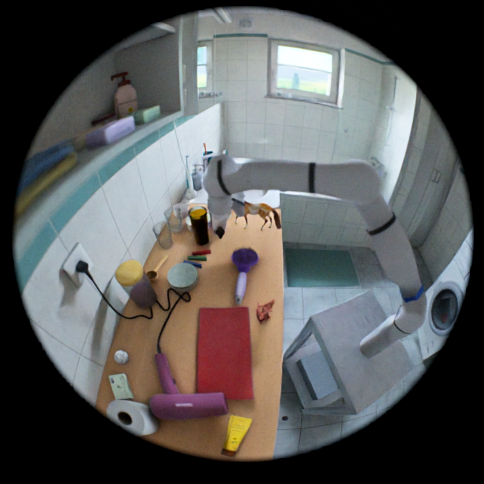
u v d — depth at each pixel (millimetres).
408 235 1844
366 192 335
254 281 705
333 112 1773
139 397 375
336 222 1868
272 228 910
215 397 363
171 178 946
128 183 598
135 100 408
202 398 357
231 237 866
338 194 364
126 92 371
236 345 525
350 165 335
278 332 564
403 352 537
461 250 827
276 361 494
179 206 974
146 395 386
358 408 411
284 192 1723
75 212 371
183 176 1102
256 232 890
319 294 1630
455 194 1233
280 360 496
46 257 279
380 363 531
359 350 593
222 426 341
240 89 1743
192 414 320
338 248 2028
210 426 338
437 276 1513
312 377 916
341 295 1608
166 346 516
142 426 251
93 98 331
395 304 1468
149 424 276
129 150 564
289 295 1635
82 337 365
